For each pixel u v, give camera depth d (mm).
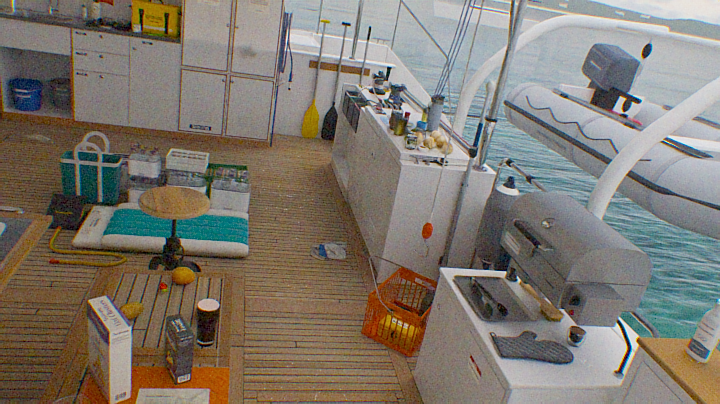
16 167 4110
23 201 3650
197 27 4941
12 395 2184
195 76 5110
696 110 2477
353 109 4624
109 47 4878
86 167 3653
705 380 1586
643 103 5058
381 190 3544
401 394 2574
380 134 3685
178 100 5170
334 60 5826
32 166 4175
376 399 2515
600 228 1986
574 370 1928
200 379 1827
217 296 2278
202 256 3401
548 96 4486
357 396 2512
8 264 1723
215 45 5031
